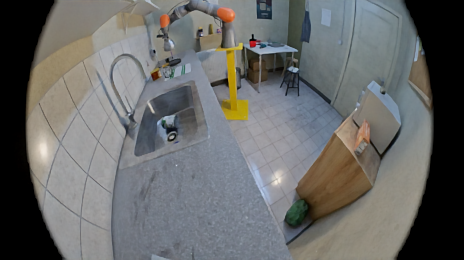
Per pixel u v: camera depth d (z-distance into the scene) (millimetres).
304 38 1948
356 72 1112
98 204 187
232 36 1244
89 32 176
